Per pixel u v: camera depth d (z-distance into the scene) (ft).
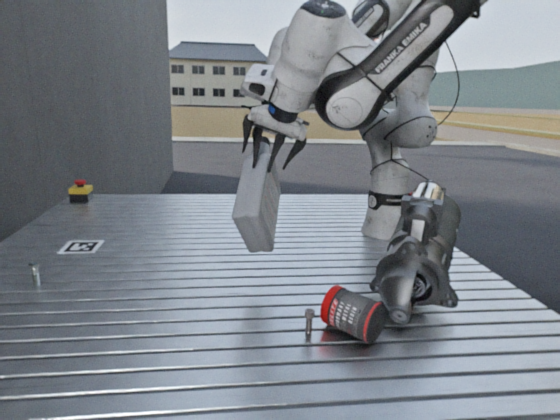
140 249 3.548
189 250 3.557
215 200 5.261
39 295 2.709
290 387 1.921
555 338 2.397
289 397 1.858
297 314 2.565
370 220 4.053
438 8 1.610
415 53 1.726
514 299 2.884
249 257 3.443
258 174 2.868
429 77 3.696
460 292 2.931
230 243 3.781
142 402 1.803
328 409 1.794
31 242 3.636
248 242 2.857
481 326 2.496
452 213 2.912
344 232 4.159
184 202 5.133
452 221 2.857
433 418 1.764
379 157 3.907
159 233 3.982
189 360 2.093
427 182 2.731
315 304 2.711
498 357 2.200
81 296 2.710
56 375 1.976
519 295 2.915
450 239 2.728
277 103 2.322
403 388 1.939
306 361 2.121
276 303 2.693
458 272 3.289
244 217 2.659
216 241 3.794
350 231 4.213
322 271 3.210
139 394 1.850
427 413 1.791
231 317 2.507
